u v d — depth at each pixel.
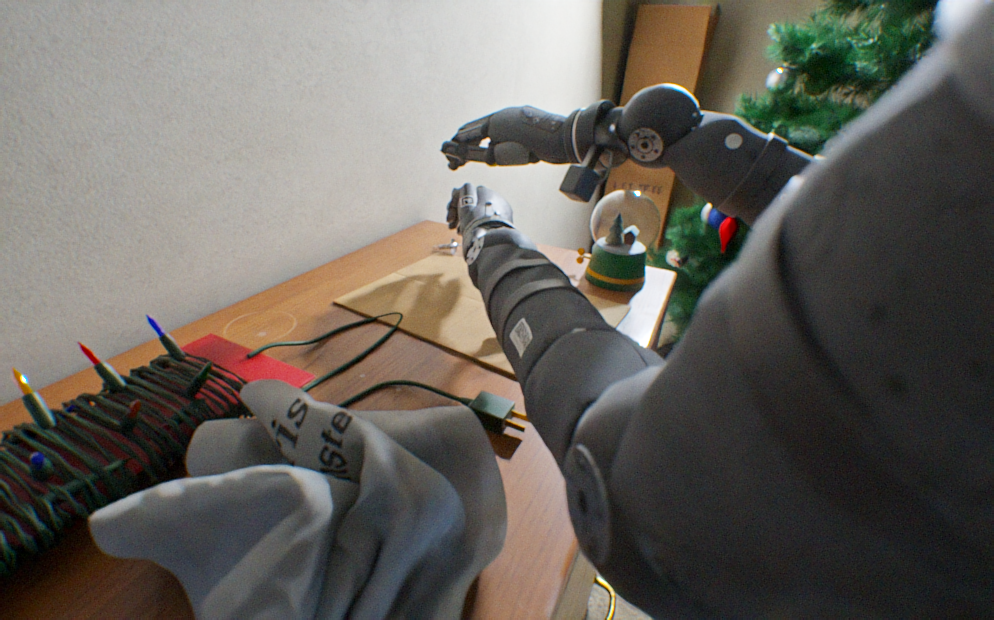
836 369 0.071
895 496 0.066
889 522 0.069
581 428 0.181
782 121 1.171
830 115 0.963
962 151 0.055
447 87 0.837
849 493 0.072
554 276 0.346
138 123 0.418
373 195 0.730
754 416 0.086
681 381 0.114
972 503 0.060
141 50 0.406
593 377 0.221
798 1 1.768
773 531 0.092
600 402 0.181
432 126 0.826
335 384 0.420
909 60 0.894
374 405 0.398
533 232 1.453
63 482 0.281
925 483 0.064
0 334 0.369
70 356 0.416
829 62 1.070
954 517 0.062
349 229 0.700
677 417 0.114
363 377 0.431
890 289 0.062
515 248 0.402
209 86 0.465
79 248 0.402
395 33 0.683
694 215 1.558
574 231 1.904
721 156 0.392
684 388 0.112
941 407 0.059
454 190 0.617
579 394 0.214
